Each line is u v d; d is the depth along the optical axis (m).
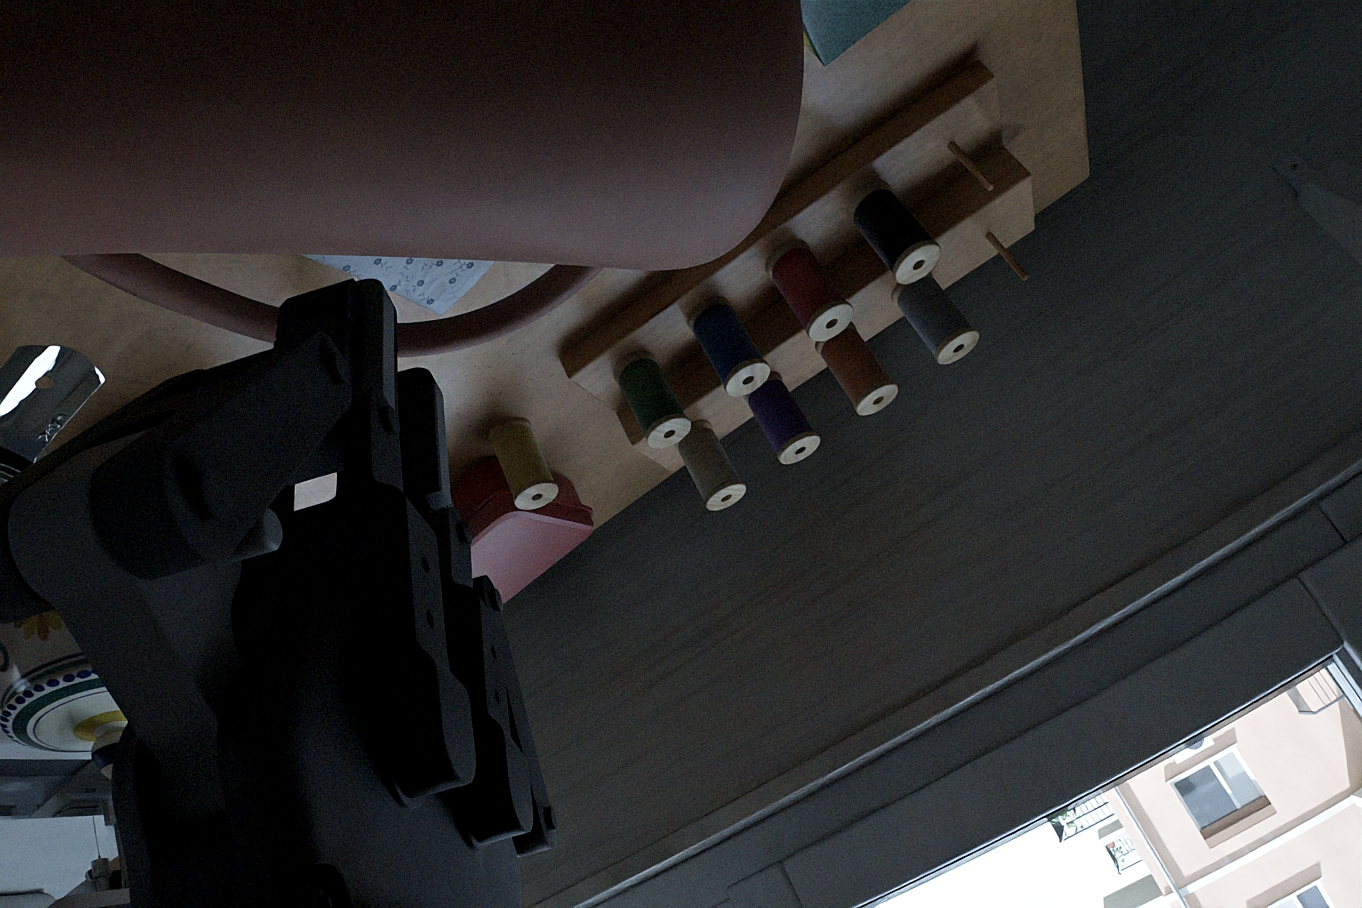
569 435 0.512
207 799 0.077
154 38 0.162
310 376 0.106
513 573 0.539
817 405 0.751
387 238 0.214
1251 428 0.576
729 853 0.780
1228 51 0.639
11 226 0.177
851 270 0.444
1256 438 0.573
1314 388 0.559
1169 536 0.588
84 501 0.066
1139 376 0.623
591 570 0.830
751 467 0.769
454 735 0.101
